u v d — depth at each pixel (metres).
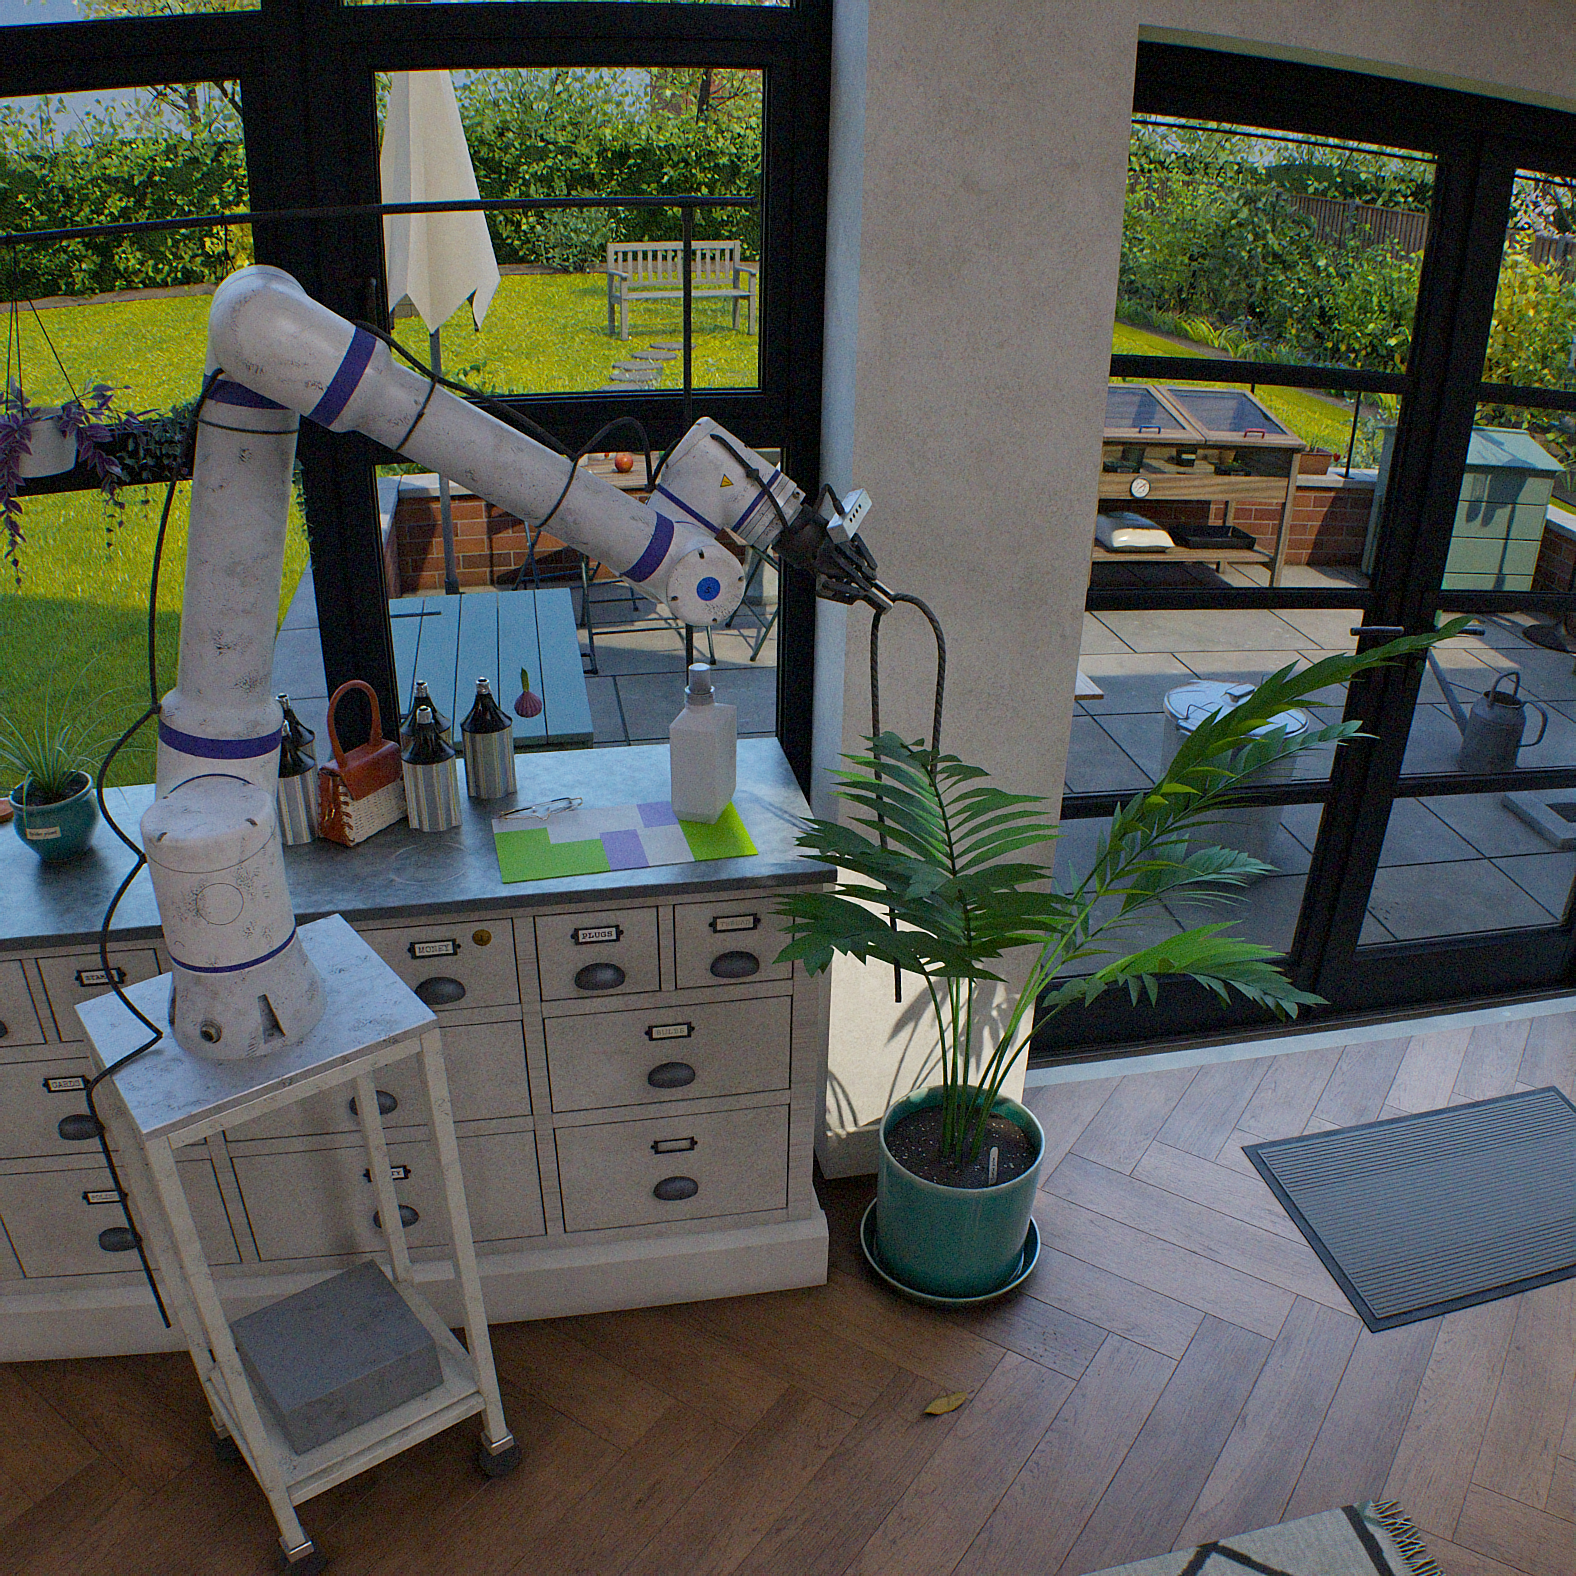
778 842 2.147
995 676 2.302
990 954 1.958
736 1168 2.382
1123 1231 2.674
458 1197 1.823
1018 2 1.748
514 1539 2.032
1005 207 1.902
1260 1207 2.736
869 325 1.958
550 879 2.028
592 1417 2.250
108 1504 2.013
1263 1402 2.300
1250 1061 3.165
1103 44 1.799
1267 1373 2.357
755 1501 2.118
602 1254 2.399
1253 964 1.872
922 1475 2.170
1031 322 2.002
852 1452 2.208
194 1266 1.580
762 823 2.200
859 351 1.975
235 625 1.561
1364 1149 2.881
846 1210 2.712
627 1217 2.388
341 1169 2.208
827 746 2.417
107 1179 2.121
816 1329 2.441
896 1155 2.479
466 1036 2.127
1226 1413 2.280
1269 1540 2.046
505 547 5.930
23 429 1.802
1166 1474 2.171
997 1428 2.256
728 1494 2.128
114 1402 2.192
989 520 2.156
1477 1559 1.998
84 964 1.919
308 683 3.760
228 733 1.602
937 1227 2.398
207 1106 1.508
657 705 4.857
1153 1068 3.135
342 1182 2.222
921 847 1.990
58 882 1.978
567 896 2.006
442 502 4.914
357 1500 2.072
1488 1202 2.733
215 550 1.513
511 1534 2.040
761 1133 2.352
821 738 2.460
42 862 2.029
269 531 1.535
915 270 1.928
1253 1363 2.378
